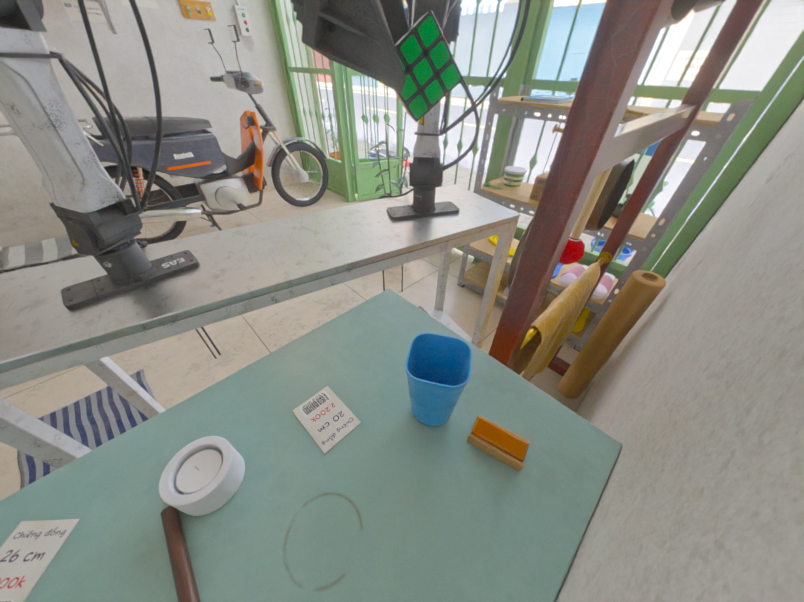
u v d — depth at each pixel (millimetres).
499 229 784
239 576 231
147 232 2309
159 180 1917
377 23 221
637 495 216
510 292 461
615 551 193
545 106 1063
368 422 332
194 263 556
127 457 298
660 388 331
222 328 1504
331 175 2954
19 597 219
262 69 2573
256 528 255
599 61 266
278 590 226
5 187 1931
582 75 279
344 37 231
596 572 198
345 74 2350
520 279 436
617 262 1414
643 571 154
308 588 227
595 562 209
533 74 1315
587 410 814
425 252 684
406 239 666
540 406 351
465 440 318
